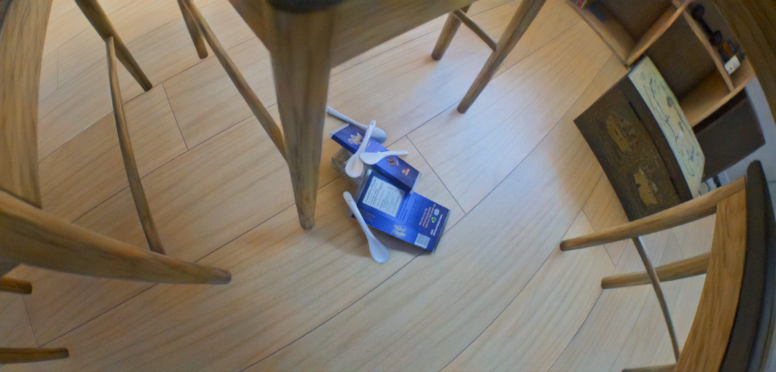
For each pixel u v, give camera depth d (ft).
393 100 1.991
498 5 2.681
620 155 1.750
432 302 1.466
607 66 2.605
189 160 1.673
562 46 2.571
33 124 0.411
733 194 0.448
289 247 1.531
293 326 1.357
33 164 0.377
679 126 1.403
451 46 2.290
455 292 1.496
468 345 1.367
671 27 2.334
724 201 0.491
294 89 0.491
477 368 1.304
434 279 1.522
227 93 1.893
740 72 1.143
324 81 0.504
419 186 1.748
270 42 0.426
